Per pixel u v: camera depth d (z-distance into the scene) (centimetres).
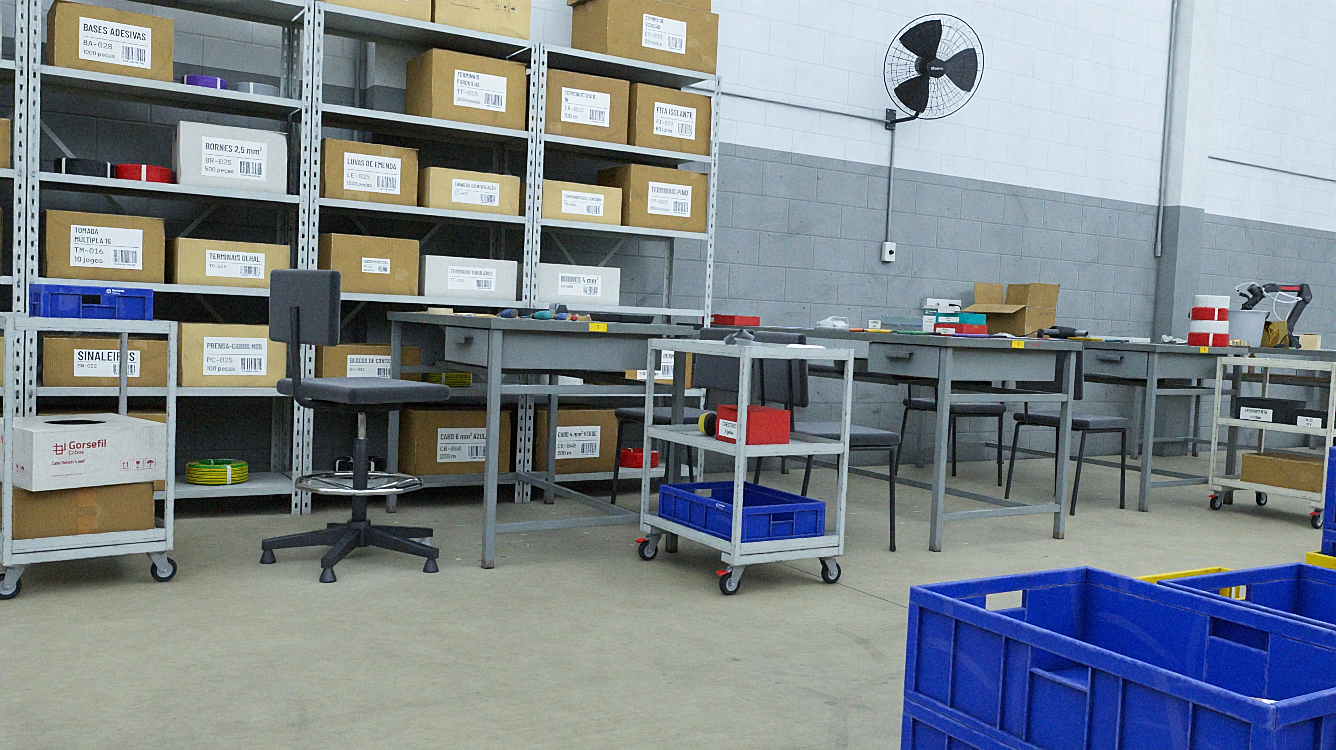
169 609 308.7
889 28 675.2
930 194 702.7
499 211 493.8
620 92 517.9
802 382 412.3
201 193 424.8
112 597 318.2
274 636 288.4
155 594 323.4
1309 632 153.1
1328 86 932.5
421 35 489.9
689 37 535.3
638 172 527.4
